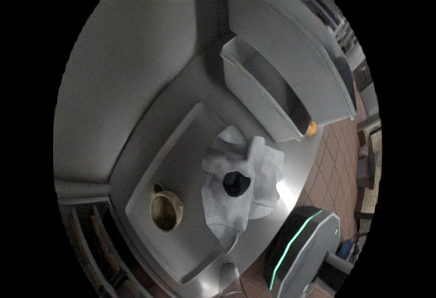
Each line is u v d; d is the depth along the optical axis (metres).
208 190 0.331
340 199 0.532
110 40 0.119
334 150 0.595
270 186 0.304
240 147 0.325
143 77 0.310
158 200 0.293
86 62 0.078
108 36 0.104
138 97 0.343
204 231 0.317
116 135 0.329
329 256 0.224
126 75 0.242
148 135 0.381
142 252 0.316
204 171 0.342
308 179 0.570
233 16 0.215
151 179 0.338
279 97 0.397
